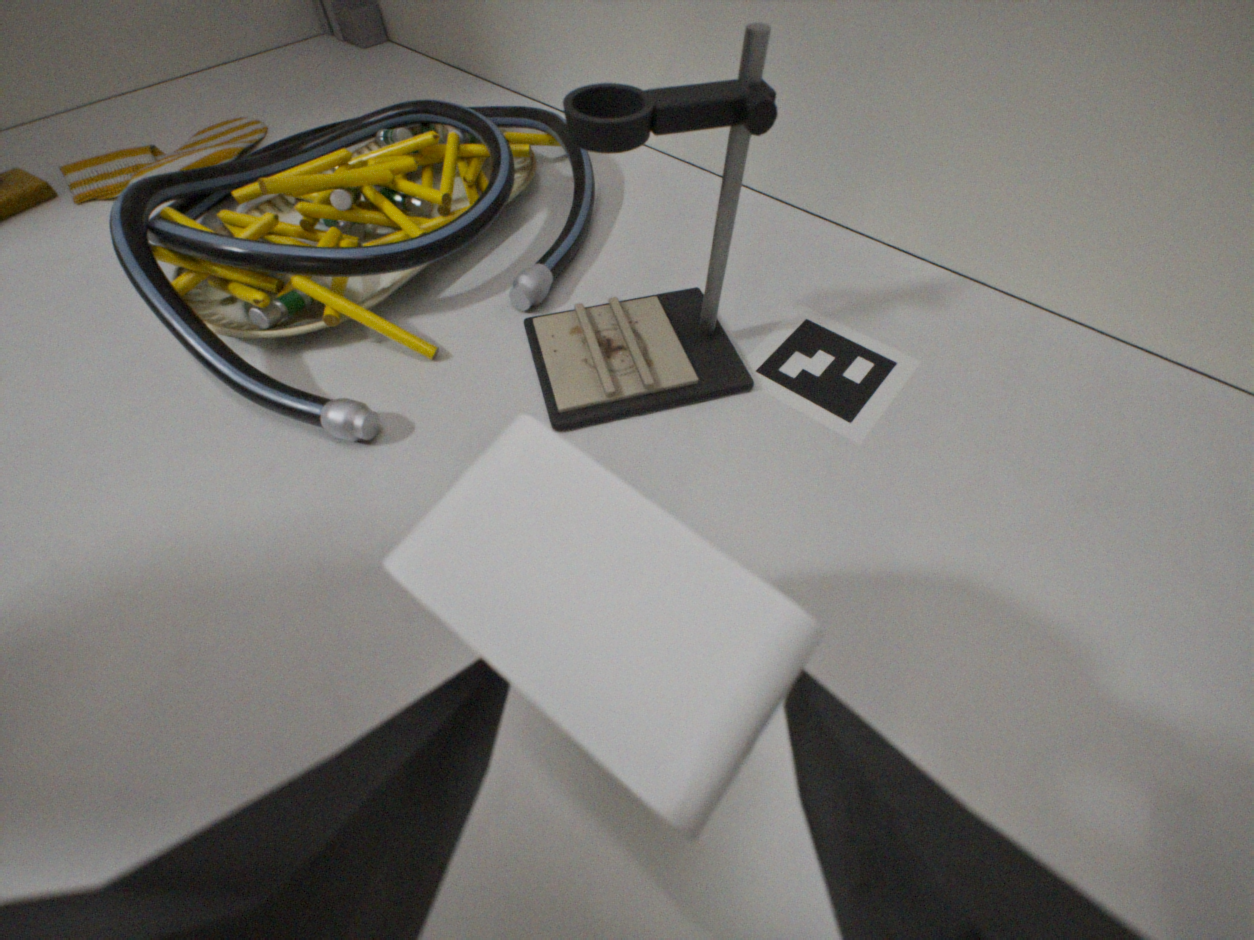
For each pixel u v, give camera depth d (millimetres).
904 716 221
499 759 211
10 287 376
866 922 68
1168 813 202
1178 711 223
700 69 422
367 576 255
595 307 349
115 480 285
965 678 230
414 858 73
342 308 320
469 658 233
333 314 321
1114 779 209
